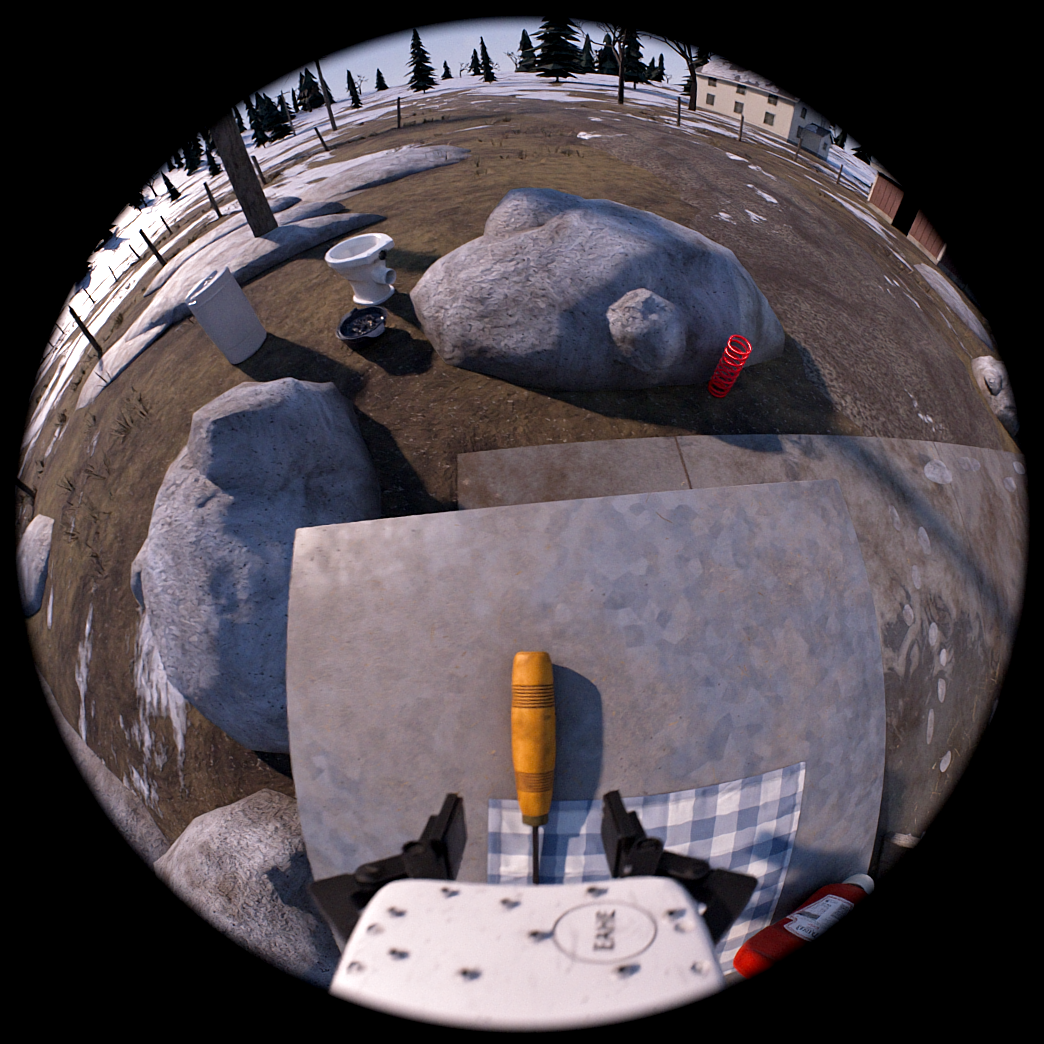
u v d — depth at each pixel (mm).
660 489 1402
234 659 807
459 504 1417
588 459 1465
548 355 1459
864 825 167
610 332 1375
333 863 201
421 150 3573
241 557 876
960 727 753
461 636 280
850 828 171
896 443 1458
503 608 287
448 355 1672
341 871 198
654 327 1285
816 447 1454
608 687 259
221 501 893
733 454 1450
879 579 1183
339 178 3385
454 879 109
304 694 263
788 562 286
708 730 240
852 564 278
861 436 1477
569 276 1300
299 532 320
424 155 3446
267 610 878
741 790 215
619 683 260
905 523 1270
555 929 57
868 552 1237
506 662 271
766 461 1432
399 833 217
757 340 1531
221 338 1686
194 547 807
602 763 237
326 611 290
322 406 1209
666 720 246
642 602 282
